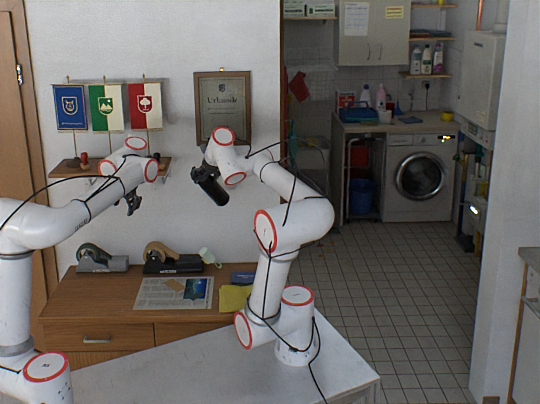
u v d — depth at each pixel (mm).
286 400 1499
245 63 2102
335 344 1728
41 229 1310
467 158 4068
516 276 2346
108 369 1636
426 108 4825
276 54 2092
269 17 2055
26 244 1323
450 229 4399
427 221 4555
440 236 4281
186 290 2111
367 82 4799
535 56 2091
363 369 1613
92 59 2100
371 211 4567
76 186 2241
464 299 3423
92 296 2085
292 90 4349
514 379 2451
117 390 1549
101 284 2168
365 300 3435
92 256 2256
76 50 2091
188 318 1953
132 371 1625
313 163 4636
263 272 1428
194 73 2092
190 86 2127
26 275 1395
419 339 3048
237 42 2080
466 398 2611
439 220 4518
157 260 2222
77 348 2012
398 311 3313
